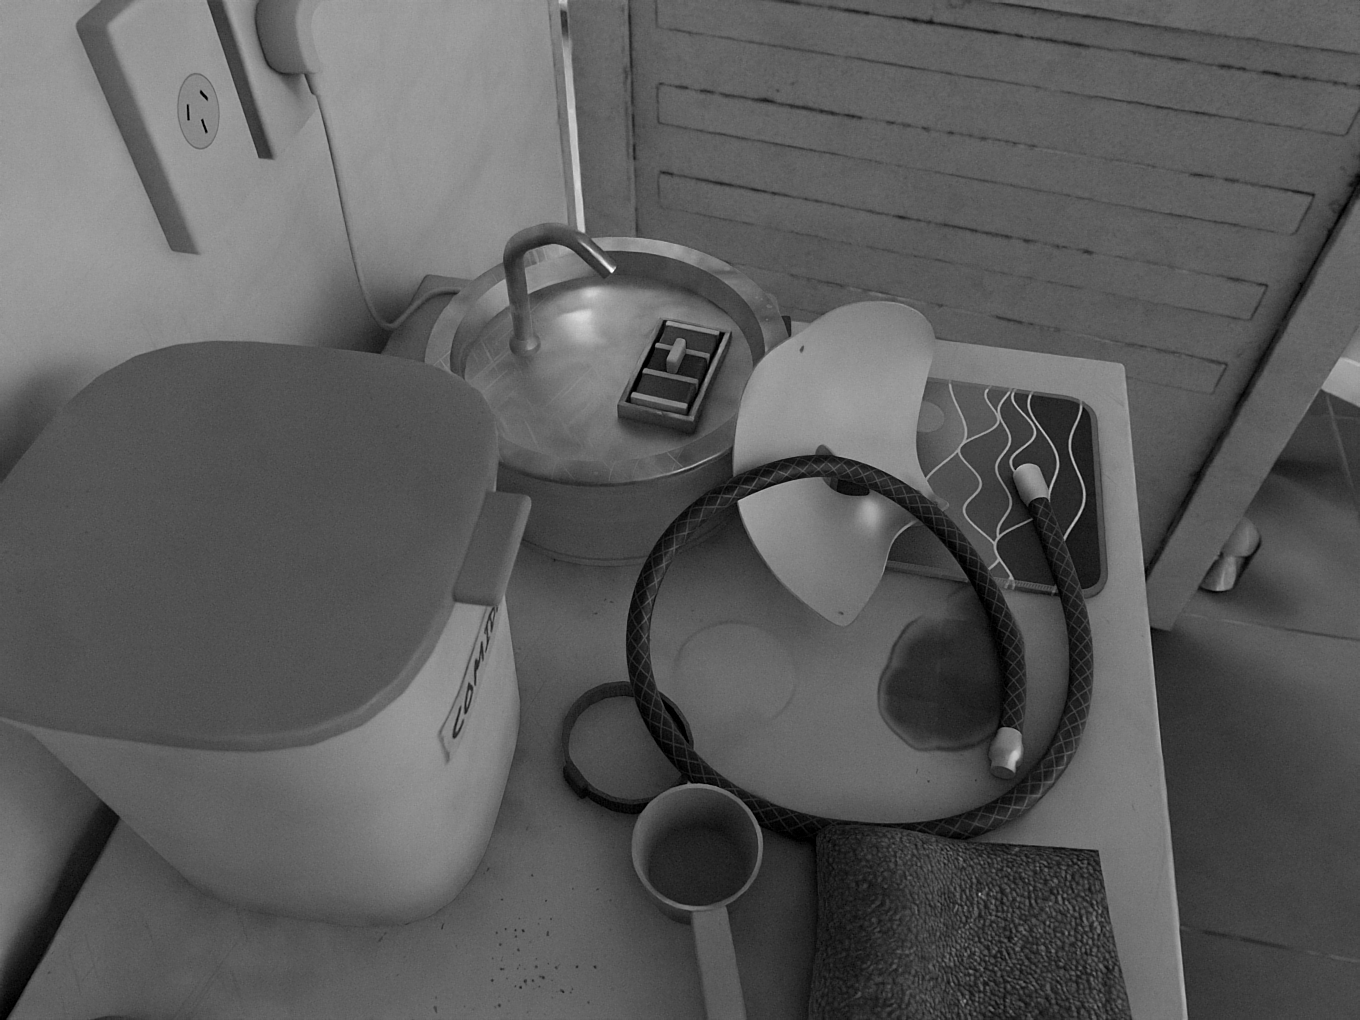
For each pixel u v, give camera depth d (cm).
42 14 42.9
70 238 46.3
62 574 36.5
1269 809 132.8
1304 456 170.9
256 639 34.8
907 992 42.2
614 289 66.7
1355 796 133.9
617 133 118.0
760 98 111.1
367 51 70.1
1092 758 54.0
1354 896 125.8
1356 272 103.1
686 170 120.3
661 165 120.9
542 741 54.7
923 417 69.0
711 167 119.0
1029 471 63.8
